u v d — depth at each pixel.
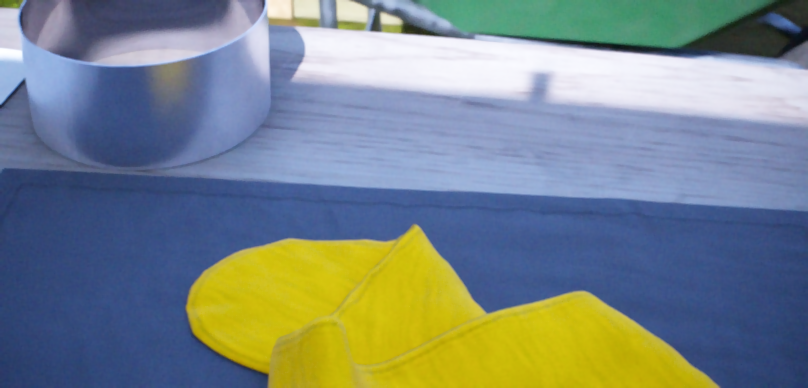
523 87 0.524
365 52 0.546
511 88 0.523
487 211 0.448
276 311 0.397
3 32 0.556
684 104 0.517
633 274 0.418
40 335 0.387
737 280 0.418
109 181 0.458
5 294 0.403
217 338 0.386
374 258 0.421
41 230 0.432
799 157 0.486
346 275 0.413
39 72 0.456
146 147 0.460
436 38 0.558
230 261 0.418
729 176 0.473
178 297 0.404
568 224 0.443
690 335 0.395
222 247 0.427
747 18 1.551
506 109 0.509
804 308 0.407
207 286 0.406
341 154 0.478
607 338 0.376
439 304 0.387
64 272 0.414
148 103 0.449
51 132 0.470
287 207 0.448
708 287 0.415
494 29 1.622
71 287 0.407
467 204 0.451
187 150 0.466
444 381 0.364
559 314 0.383
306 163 0.473
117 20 0.531
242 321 0.392
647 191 0.463
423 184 0.463
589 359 0.371
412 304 0.388
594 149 0.486
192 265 0.418
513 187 0.463
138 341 0.386
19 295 0.403
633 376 0.365
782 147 0.492
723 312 0.404
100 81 0.444
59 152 0.472
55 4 0.505
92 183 0.457
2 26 0.561
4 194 0.450
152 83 0.445
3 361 0.377
